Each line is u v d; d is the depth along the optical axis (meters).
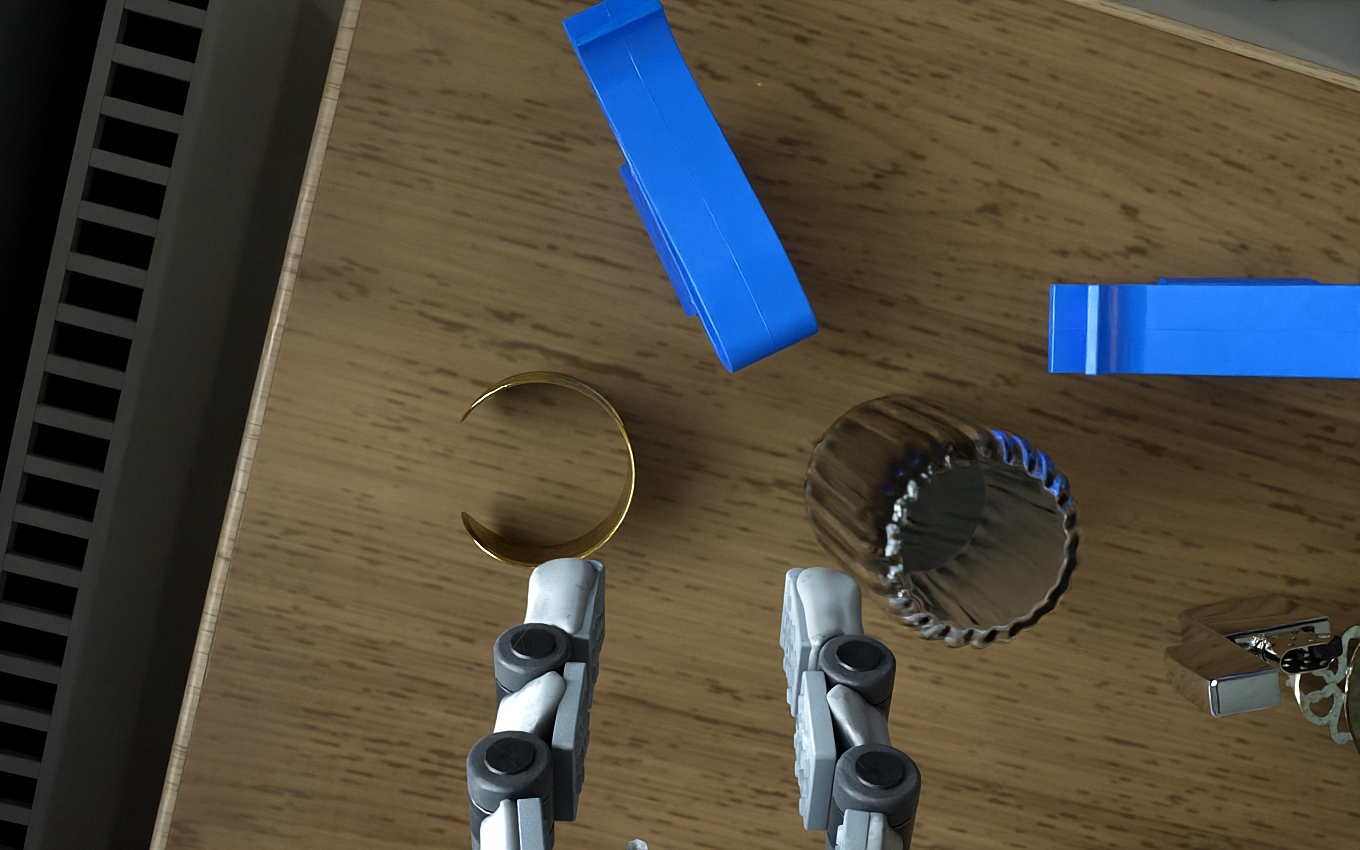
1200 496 0.474
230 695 0.459
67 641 0.577
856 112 0.450
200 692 0.458
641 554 0.463
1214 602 0.479
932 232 0.456
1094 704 0.481
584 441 0.457
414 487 0.454
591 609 0.234
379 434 0.452
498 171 0.444
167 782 0.463
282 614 0.457
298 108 0.648
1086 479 0.470
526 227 0.447
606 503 0.460
